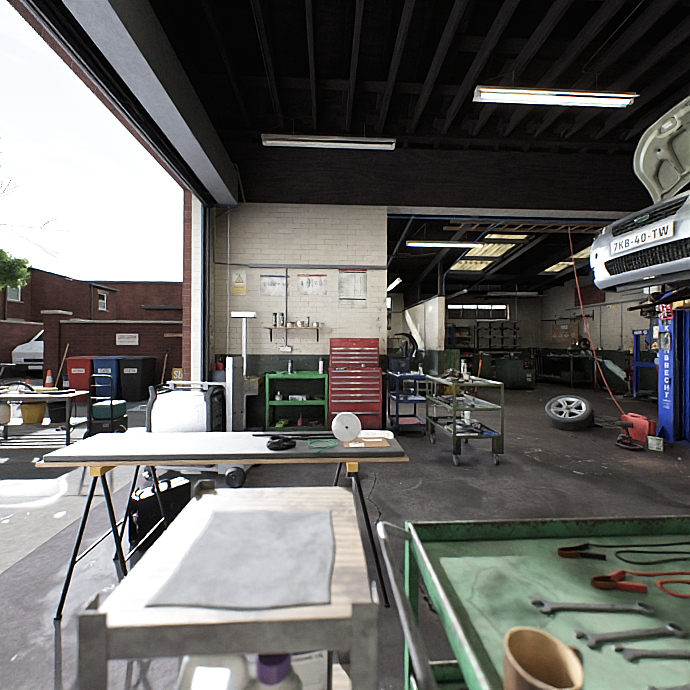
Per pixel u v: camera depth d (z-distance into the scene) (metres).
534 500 2.616
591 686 0.441
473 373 9.843
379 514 2.395
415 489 2.806
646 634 0.516
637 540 0.769
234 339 4.535
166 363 7.636
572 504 2.553
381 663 1.280
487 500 2.614
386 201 4.572
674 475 3.123
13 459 3.495
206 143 3.037
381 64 3.363
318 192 4.440
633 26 2.682
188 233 3.999
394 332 11.241
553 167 4.250
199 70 3.362
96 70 2.088
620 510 2.463
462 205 4.653
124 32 1.834
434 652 1.326
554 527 0.781
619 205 4.721
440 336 7.662
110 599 0.425
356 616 0.395
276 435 1.708
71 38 1.883
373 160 4.117
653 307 3.252
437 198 4.557
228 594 0.433
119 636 0.384
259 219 4.558
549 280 9.611
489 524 0.773
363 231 4.631
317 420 4.553
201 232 4.007
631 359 7.962
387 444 1.672
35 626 1.442
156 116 2.515
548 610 0.560
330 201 4.550
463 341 11.363
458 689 0.737
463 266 9.002
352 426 1.718
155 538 2.026
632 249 2.727
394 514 2.395
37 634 1.402
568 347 10.140
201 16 3.105
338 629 0.397
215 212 4.158
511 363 8.775
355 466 1.543
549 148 4.162
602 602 0.585
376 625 0.397
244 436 1.823
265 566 0.487
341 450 1.590
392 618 1.490
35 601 1.581
